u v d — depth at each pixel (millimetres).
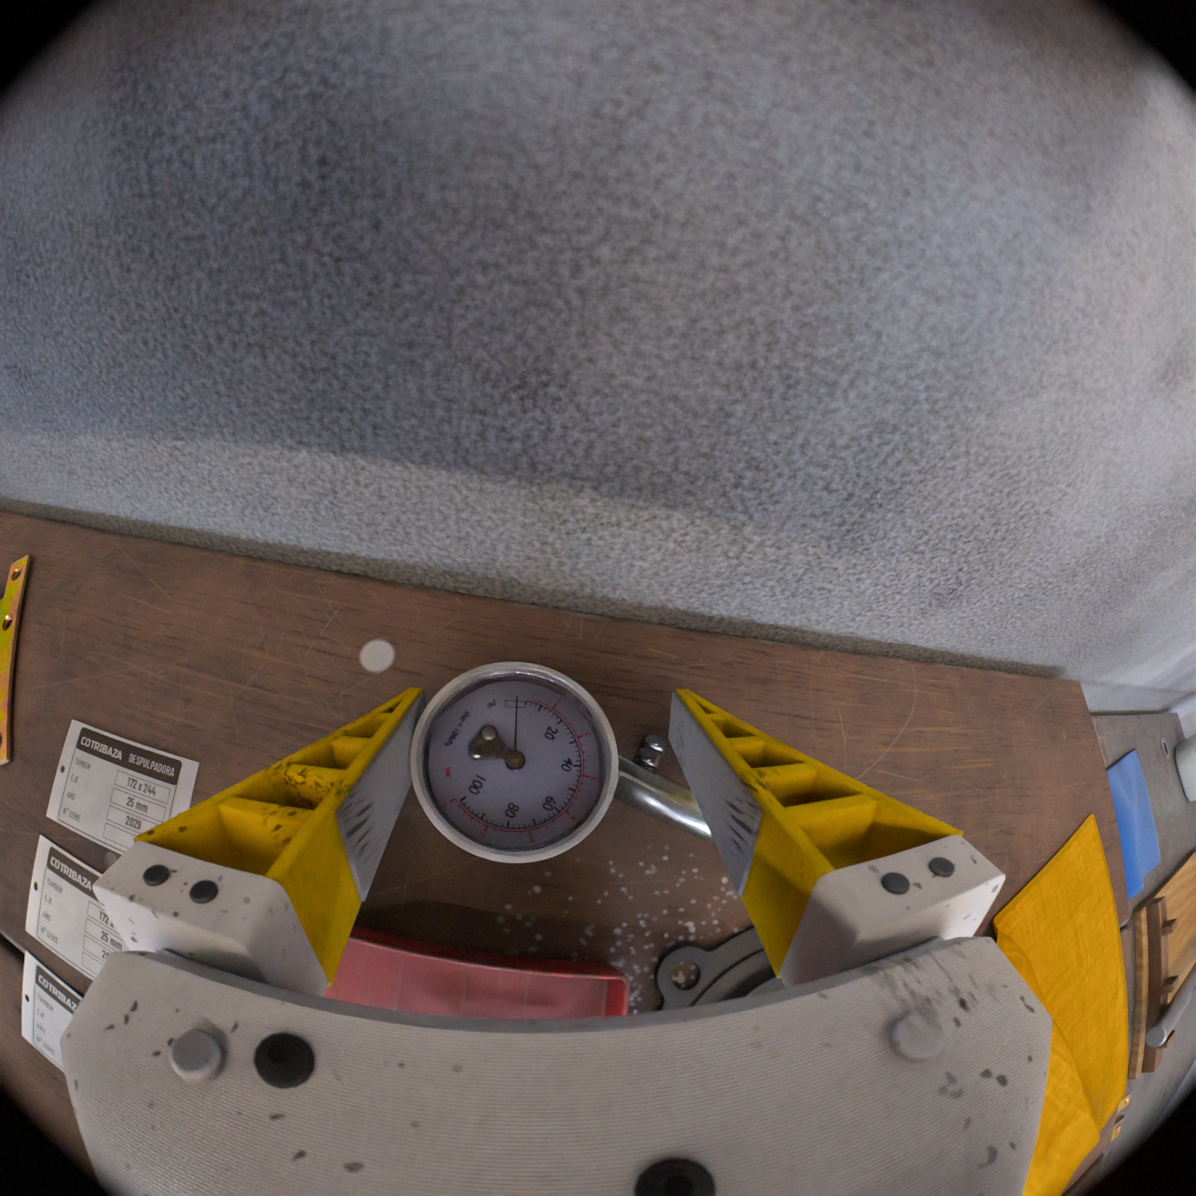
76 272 64
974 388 99
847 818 72
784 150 63
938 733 183
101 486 142
